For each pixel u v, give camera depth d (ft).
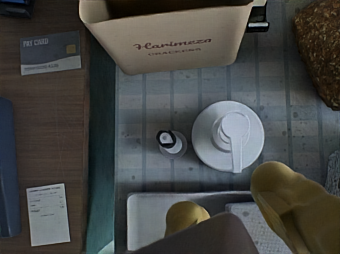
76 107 1.550
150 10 1.530
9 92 1.593
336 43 1.233
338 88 1.266
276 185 0.467
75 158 1.523
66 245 1.482
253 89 1.473
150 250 0.198
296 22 1.364
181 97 1.503
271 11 1.504
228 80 1.490
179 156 1.463
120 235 1.462
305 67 1.460
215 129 0.975
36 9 1.627
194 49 1.273
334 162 1.354
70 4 1.612
